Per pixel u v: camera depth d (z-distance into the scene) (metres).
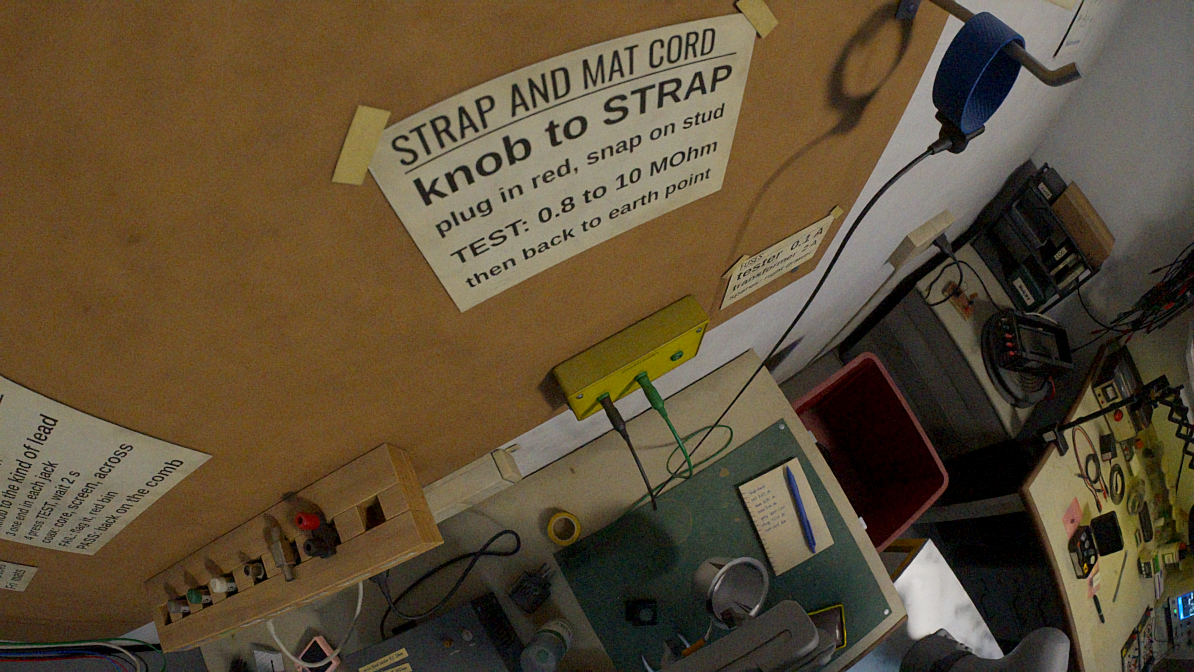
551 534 0.605
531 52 0.109
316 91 0.086
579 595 0.585
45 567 0.128
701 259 0.286
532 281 0.213
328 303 0.152
